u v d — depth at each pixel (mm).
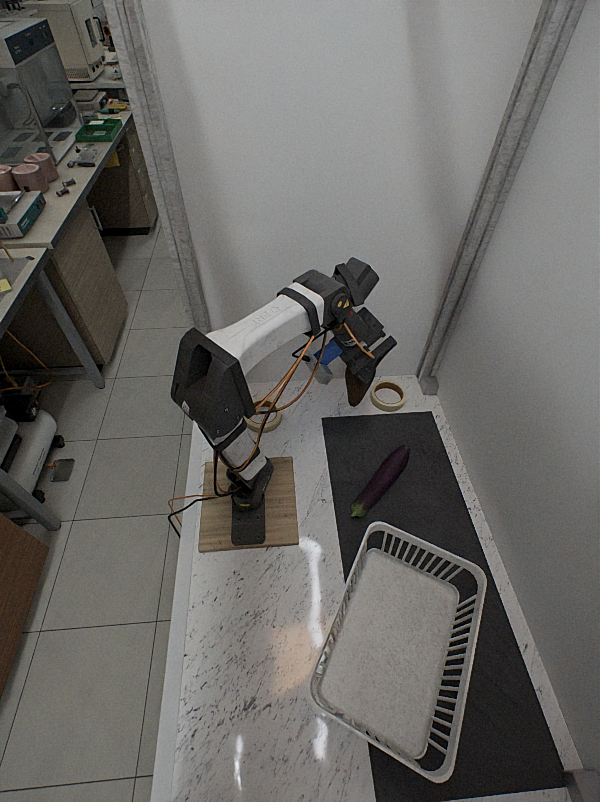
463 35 572
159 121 590
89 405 2035
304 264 837
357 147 674
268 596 760
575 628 609
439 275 885
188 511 871
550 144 605
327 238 796
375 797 585
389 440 990
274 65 581
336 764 609
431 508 876
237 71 583
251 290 876
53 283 1735
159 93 588
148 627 1398
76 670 1316
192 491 902
